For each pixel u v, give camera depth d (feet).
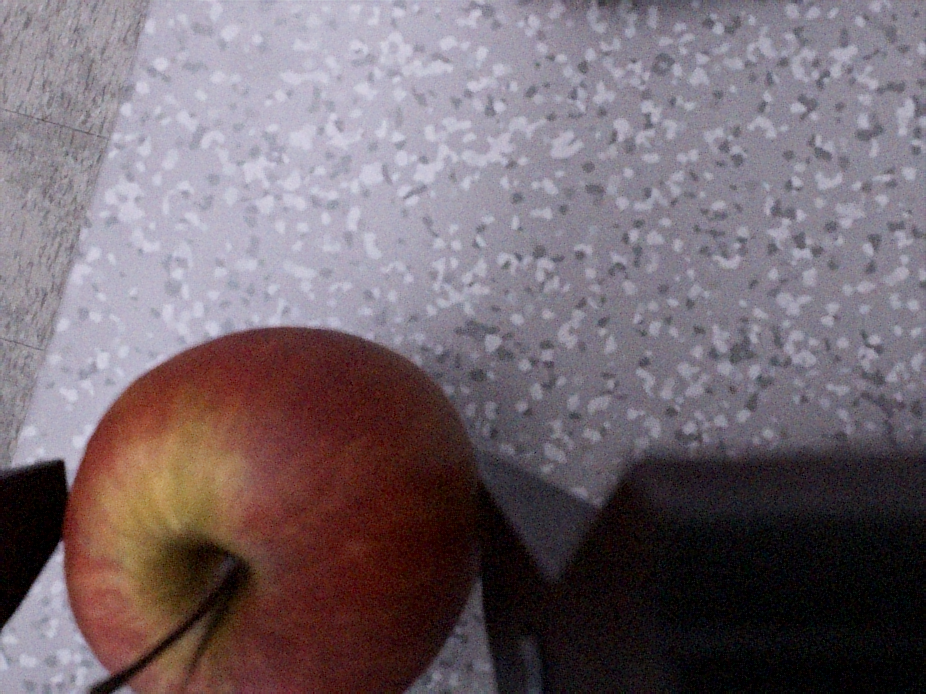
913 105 0.508
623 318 0.504
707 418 0.503
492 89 0.509
